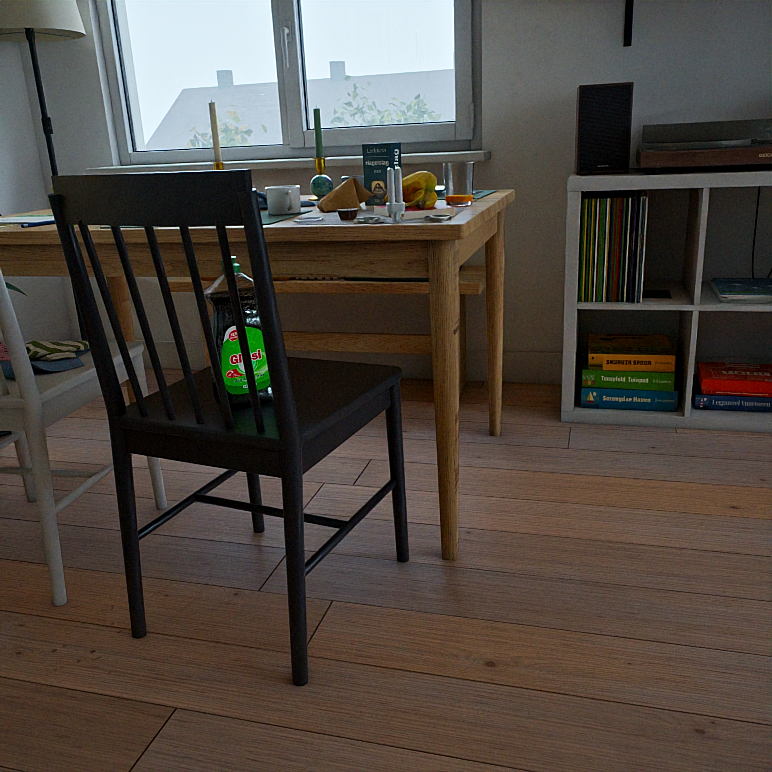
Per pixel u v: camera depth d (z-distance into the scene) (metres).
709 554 1.679
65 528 1.940
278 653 1.425
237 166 2.772
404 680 1.338
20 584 1.697
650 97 2.468
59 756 1.209
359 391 1.441
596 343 2.533
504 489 2.031
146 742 1.228
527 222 2.699
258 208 1.077
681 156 2.151
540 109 2.570
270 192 1.726
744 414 2.361
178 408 1.398
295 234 1.525
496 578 1.629
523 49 2.526
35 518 2.001
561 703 1.266
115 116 3.052
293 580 1.284
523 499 1.971
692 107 2.445
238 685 1.346
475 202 1.847
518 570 1.654
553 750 1.172
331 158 2.670
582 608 1.513
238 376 1.355
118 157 3.101
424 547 1.765
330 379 1.522
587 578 1.612
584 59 2.486
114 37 2.965
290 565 1.278
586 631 1.443
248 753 1.195
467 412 2.603
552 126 2.576
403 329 2.955
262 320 1.141
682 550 1.700
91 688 1.358
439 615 1.513
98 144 3.062
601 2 2.421
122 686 1.359
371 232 1.481
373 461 2.248
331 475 2.168
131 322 2.661
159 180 1.107
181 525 1.925
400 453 1.618
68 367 1.689
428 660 1.385
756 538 1.734
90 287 1.288
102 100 2.997
